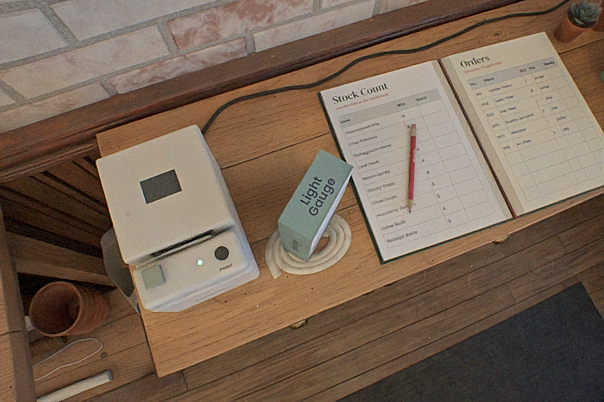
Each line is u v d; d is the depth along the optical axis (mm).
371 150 570
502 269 1442
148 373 1113
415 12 633
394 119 586
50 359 1112
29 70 463
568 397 1317
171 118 583
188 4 467
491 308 1400
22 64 455
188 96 582
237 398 1284
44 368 1105
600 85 631
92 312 996
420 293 1410
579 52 648
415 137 573
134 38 483
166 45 516
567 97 610
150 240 403
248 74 592
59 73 486
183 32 505
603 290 1433
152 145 435
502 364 1341
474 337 1364
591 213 1520
